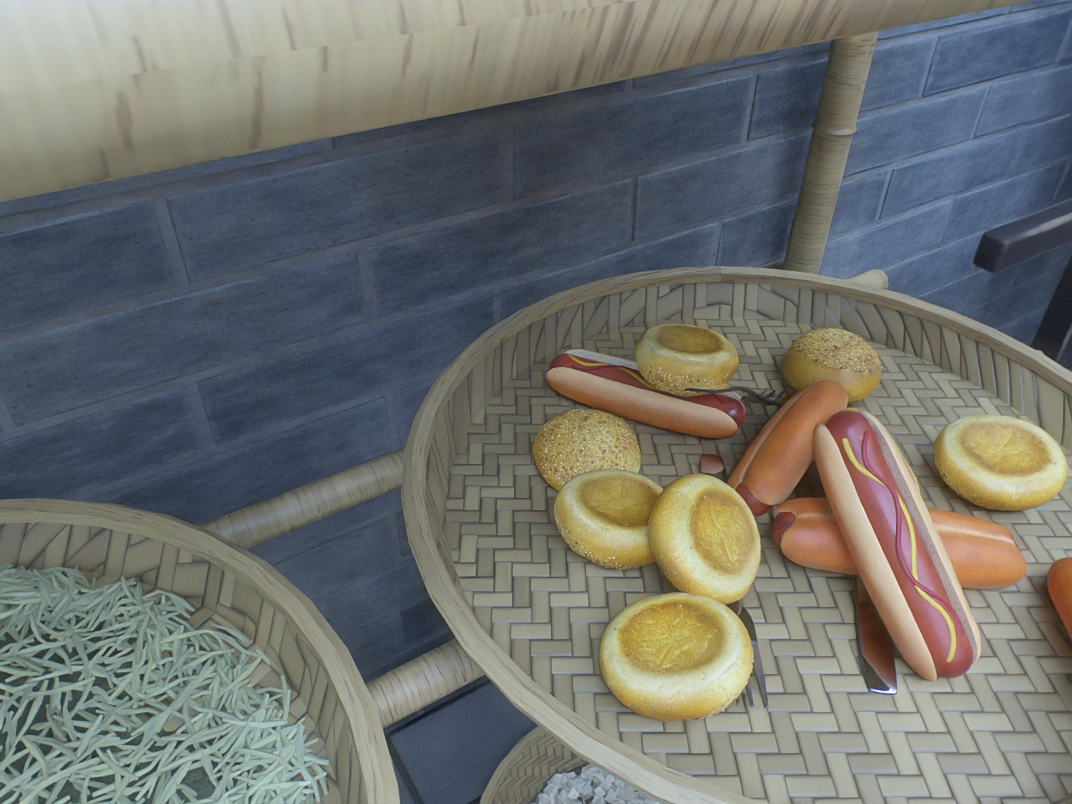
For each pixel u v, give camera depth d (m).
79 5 0.063
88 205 0.482
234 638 0.450
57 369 0.521
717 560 0.440
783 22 0.104
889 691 0.425
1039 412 0.602
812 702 0.422
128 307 0.526
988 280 1.164
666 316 0.713
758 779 0.390
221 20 0.068
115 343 0.532
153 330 0.541
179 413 0.584
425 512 0.477
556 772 0.823
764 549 0.505
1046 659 0.443
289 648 0.428
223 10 0.068
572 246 0.702
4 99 0.062
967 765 0.396
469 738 0.944
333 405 0.654
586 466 0.522
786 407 0.566
